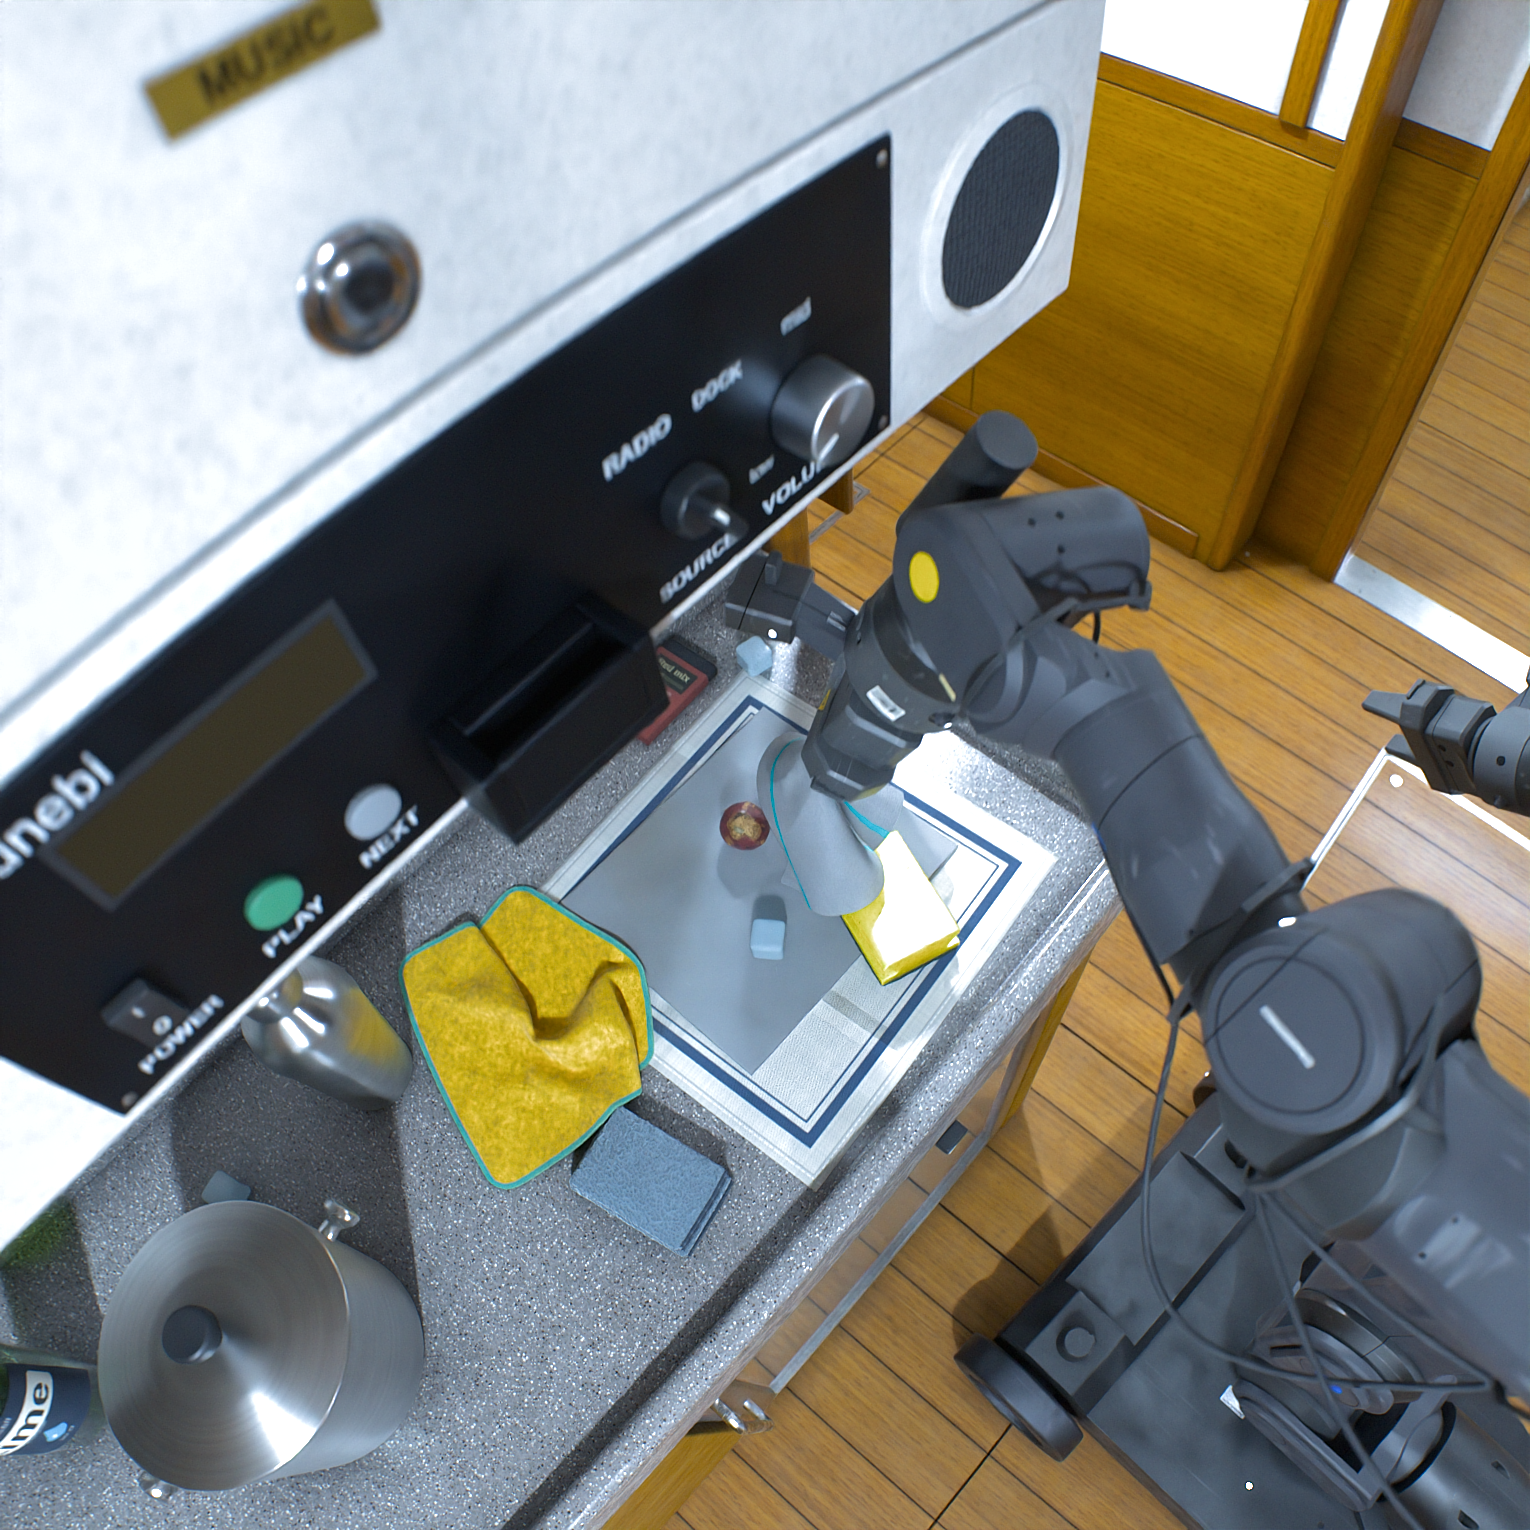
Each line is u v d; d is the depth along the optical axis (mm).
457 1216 817
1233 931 437
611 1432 735
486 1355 765
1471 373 2558
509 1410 745
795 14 339
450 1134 850
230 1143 851
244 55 221
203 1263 647
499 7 262
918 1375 1547
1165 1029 1788
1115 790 488
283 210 252
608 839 975
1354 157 1460
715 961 909
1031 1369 1427
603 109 307
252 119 233
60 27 193
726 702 1041
